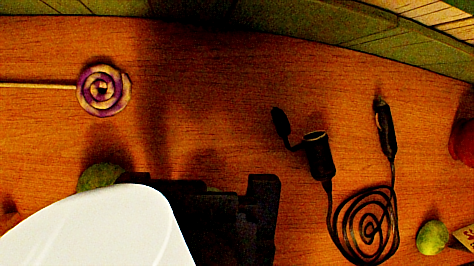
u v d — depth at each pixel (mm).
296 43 263
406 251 352
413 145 318
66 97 228
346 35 230
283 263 306
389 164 313
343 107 286
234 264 137
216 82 254
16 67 211
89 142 239
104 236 51
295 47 264
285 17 205
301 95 274
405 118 307
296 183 290
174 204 146
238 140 268
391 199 324
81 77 221
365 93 289
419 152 322
